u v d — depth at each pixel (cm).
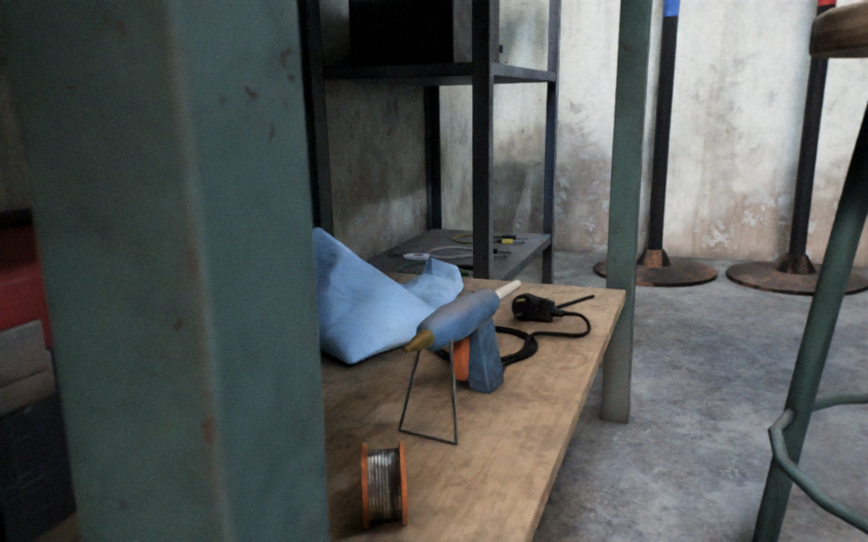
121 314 13.4
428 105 181.4
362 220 151.2
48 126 13.0
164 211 12.5
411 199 176.4
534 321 88.7
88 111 12.6
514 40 225.4
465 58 125.0
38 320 43.8
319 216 119.0
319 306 81.5
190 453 13.6
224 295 13.1
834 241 60.8
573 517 84.6
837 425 107.8
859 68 195.3
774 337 146.7
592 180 226.6
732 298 175.2
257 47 13.6
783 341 144.3
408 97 170.6
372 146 153.6
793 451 67.1
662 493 89.6
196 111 12.1
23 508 44.3
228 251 13.1
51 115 12.9
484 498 49.5
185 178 12.2
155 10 11.6
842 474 94.1
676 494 89.4
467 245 166.2
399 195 169.1
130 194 12.7
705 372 128.5
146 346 13.4
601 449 100.6
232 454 13.7
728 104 208.1
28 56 12.7
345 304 81.1
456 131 205.4
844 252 60.5
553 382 69.4
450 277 109.7
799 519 84.3
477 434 58.8
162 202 12.5
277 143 14.4
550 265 180.7
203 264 12.6
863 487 91.1
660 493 89.6
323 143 118.3
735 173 211.6
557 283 192.0
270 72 14.1
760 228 212.6
